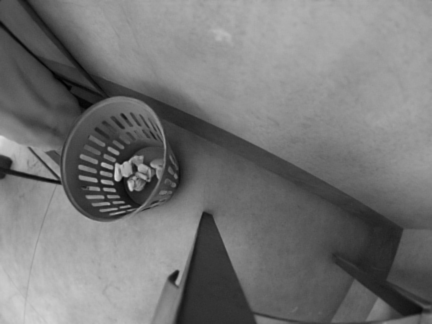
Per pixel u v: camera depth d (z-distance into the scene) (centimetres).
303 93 21.3
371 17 8.4
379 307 31.8
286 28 14.2
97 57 37.8
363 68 13.0
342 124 22.0
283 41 15.8
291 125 29.5
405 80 10.6
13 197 57.3
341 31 11.3
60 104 39.2
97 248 53.9
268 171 59.1
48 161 60.8
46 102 34.2
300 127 28.6
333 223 54.9
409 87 10.7
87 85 68.0
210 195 57.8
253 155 53.3
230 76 25.7
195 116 47.1
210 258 17.1
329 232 54.3
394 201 30.1
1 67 18.3
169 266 53.0
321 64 15.8
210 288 10.9
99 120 39.3
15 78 22.6
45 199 57.4
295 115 26.5
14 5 20.6
